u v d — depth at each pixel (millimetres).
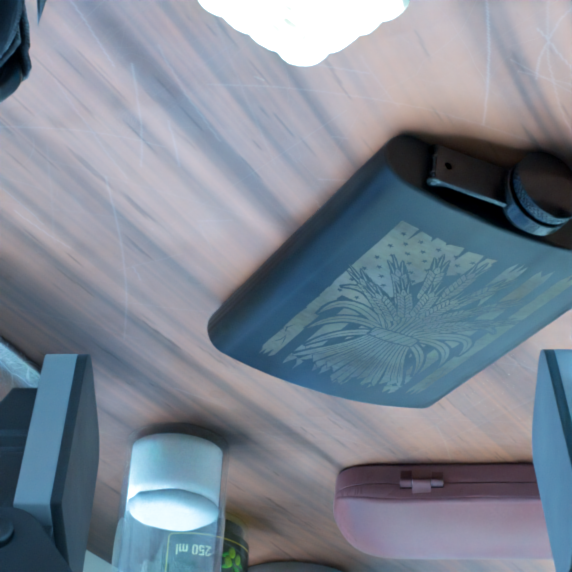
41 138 476
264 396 626
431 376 555
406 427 644
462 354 539
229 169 485
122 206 508
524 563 777
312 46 394
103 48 436
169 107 459
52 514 209
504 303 504
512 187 461
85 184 498
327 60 435
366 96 448
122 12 422
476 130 460
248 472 696
